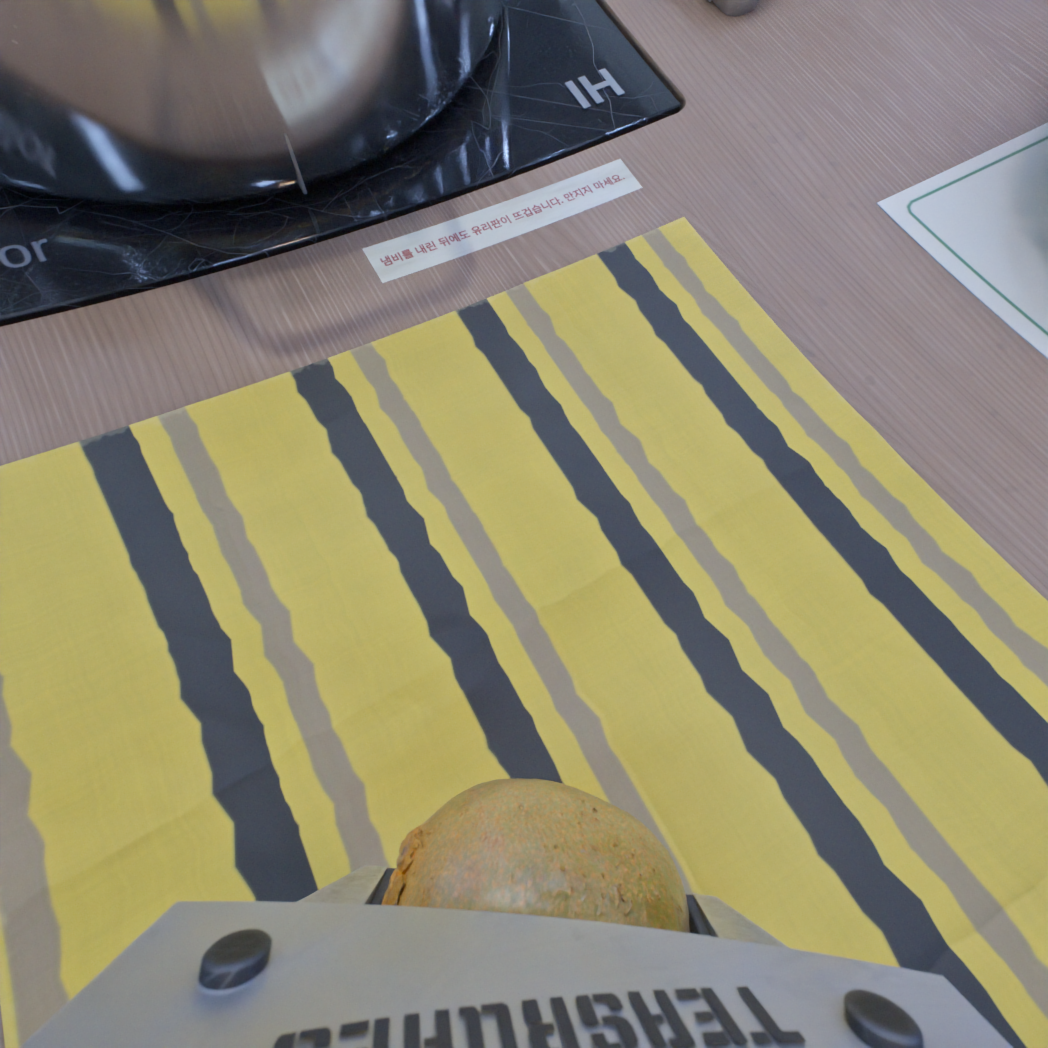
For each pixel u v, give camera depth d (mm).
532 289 206
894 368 203
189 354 187
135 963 66
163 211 208
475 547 167
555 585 164
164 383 182
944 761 152
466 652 155
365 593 160
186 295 195
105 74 169
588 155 234
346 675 151
